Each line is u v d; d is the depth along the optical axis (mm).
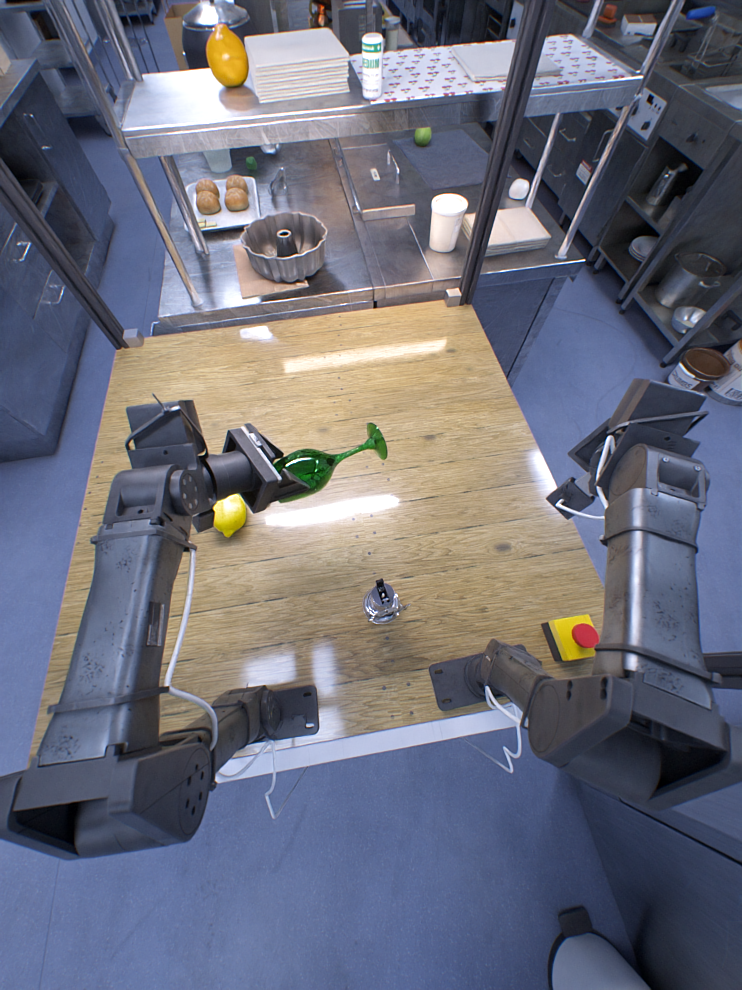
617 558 308
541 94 782
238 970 1066
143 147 748
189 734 325
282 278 1067
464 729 609
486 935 1086
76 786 213
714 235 2023
